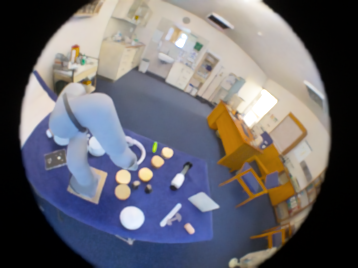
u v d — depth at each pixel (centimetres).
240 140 180.0
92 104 17.8
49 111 51.9
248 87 388.8
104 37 155.7
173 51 327.8
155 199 58.9
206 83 408.1
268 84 359.4
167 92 324.7
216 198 154.6
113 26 156.5
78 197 38.0
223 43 298.6
